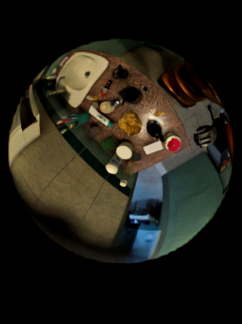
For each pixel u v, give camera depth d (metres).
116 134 0.426
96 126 0.417
